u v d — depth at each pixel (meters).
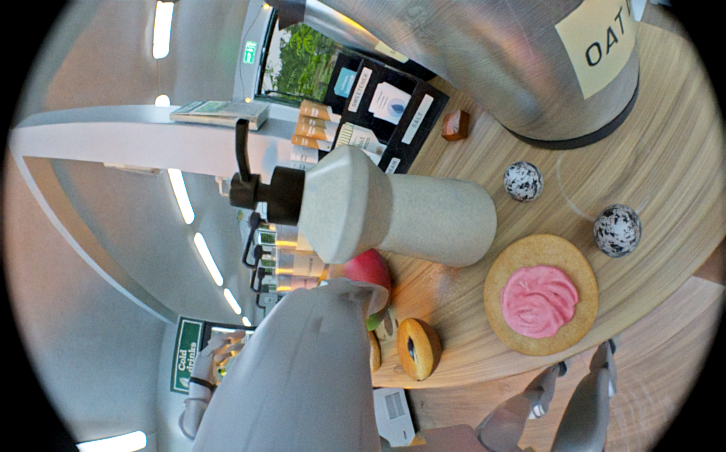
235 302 4.126
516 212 0.109
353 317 0.057
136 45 0.356
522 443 0.339
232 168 0.345
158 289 1.118
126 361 0.458
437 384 0.137
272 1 0.114
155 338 0.908
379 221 0.086
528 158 0.102
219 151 0.309
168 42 0.616
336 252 0.080
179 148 0.269
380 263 0.226
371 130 0.240
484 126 0.138
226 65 1.716
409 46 0.054
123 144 0.196
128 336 0.575
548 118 0.059
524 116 0.068
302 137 0.286
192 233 1.914
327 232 0.078
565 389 0.334
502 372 0.088
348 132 0.228
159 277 1.158
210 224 2.522
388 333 0.233
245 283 5.449
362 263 0.218
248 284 5.953
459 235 0.105
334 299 0.067
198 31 0.872
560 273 0.065
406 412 1.052
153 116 0.220
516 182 0.086
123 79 0.396
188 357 0.760
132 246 0.801
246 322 5.055
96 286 0.388
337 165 0.079
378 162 0.251
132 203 0.790
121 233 0.678
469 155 0.154
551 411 0.330
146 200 0.964
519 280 0.086
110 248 0.559
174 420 0.553
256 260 0.410
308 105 0.252
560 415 0.283
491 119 0.131
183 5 0.510
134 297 0.687
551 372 0.353
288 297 0.056
